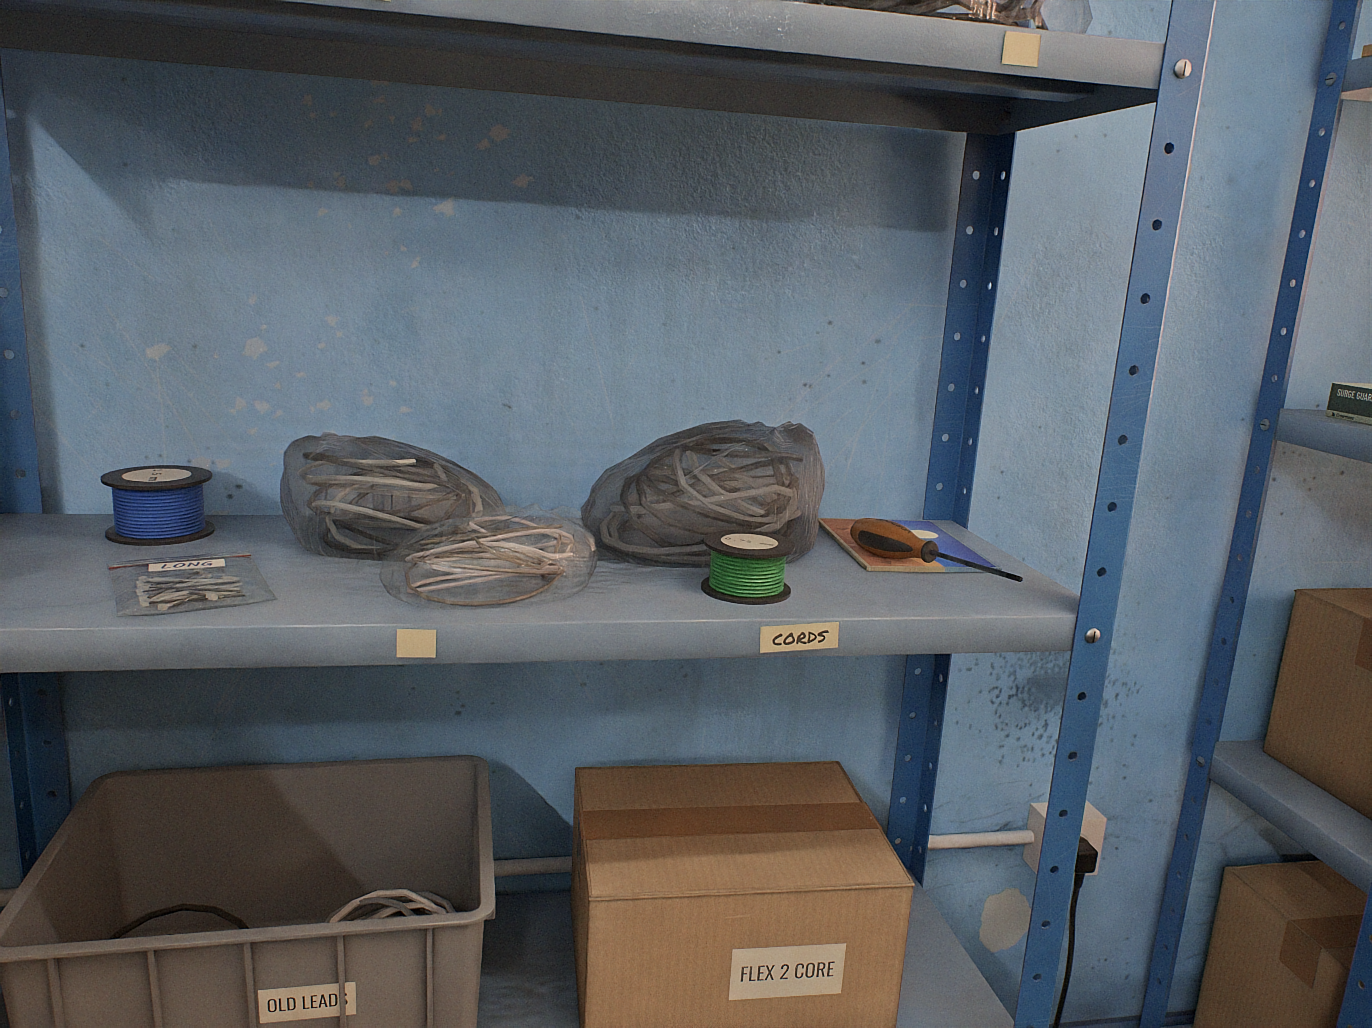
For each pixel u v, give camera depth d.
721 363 1.030
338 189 0.925
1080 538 1.158
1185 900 1.287
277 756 1.042
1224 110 1.067
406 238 0.946
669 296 1.004
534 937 1.037
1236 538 1.162
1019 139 1.033
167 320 0.924
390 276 0.951
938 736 1.125
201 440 0.954
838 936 0.889
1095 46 0.702
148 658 0.681
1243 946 1.229
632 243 0.985
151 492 0.844
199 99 0.887
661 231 0.988
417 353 0.972
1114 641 1.200
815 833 0.956
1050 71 0.700
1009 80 0.825
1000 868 1.248
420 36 0.759
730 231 1.000
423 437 0.992
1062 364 1.102
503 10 0.627
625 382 1.017
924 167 1.021
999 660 1.176
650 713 1.109
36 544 0.833
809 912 0.879
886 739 1.173
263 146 0.905
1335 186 1.112
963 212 1.018
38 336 0.907
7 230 0.864
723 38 0.655
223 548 0.851
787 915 0.876
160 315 0.922
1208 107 1.063
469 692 1.064
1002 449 1.113
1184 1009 1.361
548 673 1.076
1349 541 1.229
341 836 1.023
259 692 1.022
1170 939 1.266
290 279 0.935
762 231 1.006
